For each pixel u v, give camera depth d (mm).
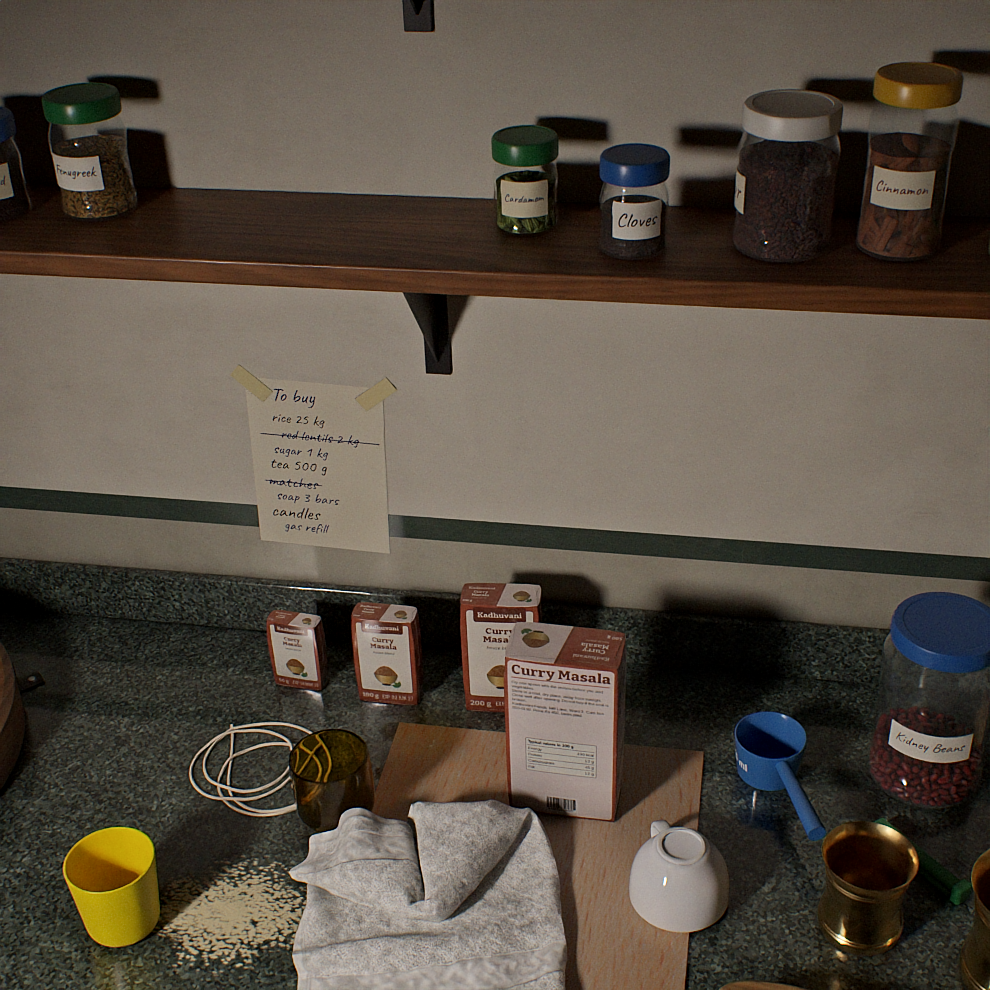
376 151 1363
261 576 1670
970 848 1378
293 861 1391
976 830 1398
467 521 1576
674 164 1320
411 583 1637
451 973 1256
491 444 1517
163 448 1595
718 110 1286
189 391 1548
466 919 1304
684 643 1597
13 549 1714
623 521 1541
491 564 1602
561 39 1276
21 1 1345
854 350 1388
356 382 1505
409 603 1635
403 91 1327
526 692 1346
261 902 1348
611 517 1541
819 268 1209
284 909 1340
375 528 1602
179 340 1515
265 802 1459
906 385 1398
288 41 1321
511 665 1334
